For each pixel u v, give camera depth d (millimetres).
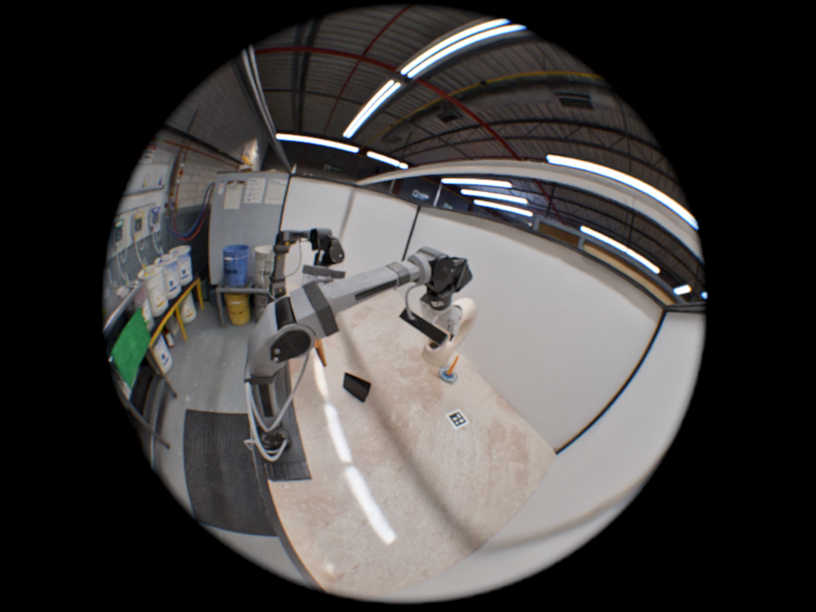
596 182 137
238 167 1970
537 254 712
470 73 903
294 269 1245
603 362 430
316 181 1012
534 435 604
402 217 1452
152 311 506
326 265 541
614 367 381
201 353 1004
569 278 587
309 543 125
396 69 846
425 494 357
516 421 683
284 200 961
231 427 697
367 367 809
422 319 436
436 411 682
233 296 1374
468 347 1054
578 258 544
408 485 380
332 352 822
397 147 4372
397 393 723
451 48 377
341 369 749
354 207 1238
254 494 401
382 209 1342
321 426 490
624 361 344
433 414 665
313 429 468
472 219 1028
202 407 656
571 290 580
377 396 681
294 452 342
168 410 388
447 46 370
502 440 580
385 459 451
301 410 512
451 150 3677
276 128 2919
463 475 430
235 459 527
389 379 782
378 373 796
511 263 833
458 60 589
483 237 970
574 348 555
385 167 5331
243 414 836
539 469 426
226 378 988
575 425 468
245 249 1452
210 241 1283
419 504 323
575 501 110
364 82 1426
